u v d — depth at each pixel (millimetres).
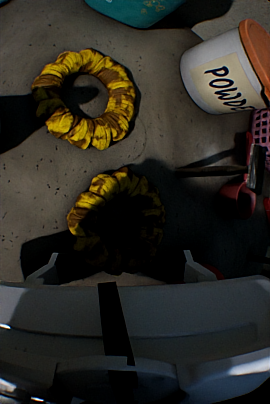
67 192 225
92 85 232
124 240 261
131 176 237
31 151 204
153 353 100
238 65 220
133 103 242
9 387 80
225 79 246
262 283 133
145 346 104
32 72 196
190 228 315
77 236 218
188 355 97
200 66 264
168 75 287
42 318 115
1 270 191
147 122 271
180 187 302
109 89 230
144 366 81
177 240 303
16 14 171
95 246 218
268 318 106
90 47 209
